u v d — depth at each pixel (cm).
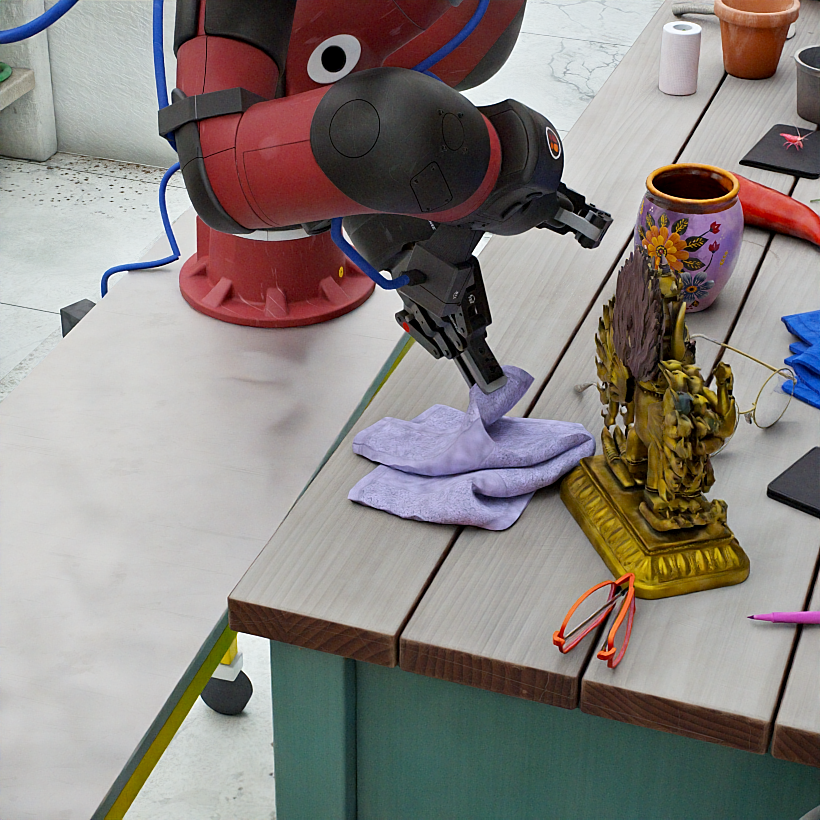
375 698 137.8
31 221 385.1
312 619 131.4
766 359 163.5
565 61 467.9
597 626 130.8
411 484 144.8
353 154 118.3
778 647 128.8
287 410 176.8
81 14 397.3
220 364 184.2
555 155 129.1
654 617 131.5
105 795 131.6
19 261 369.3
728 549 134.8
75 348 186.6
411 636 129.4
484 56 172.2
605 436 141.6
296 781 142.0
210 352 186.2
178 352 186.2
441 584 134.6
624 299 130.7
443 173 120.5
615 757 132.8
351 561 136.9
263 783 241.5
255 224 126.4
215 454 170.0
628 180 195.9
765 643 129.1
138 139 407.9
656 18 239.5
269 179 122.5
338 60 149.7
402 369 161.3
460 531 141.6
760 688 125.0
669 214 164.7
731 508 143.4
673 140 205.3
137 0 391.0
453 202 123.8
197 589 152.4
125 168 408.4
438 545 138.8
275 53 130.3
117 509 162.2
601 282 176.1
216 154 124.4
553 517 142.1
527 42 479.4
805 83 208.1
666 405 128.7
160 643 146.3
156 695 140.9
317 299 193.9
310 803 142.7
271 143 122.0
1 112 407.1
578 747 133.5
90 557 156.1
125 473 167.1
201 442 171.8
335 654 132.4
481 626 130.5
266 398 178.7
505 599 133.2
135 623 148.5
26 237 378.6
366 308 194.6
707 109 213.7
